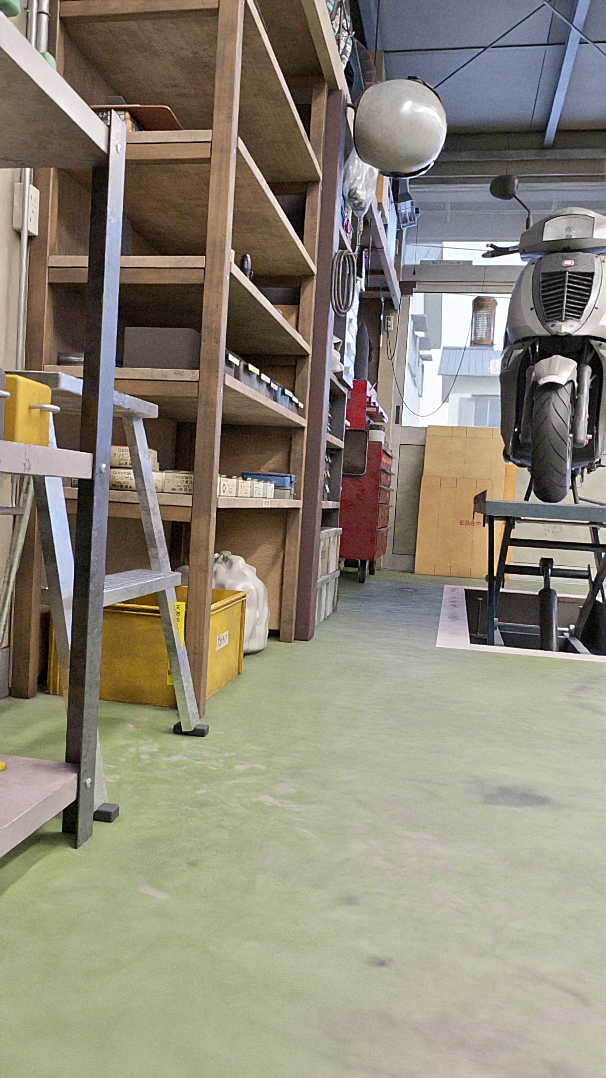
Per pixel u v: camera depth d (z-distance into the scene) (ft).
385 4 12.217
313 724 5.032
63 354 5.268
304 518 7.882
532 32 12.703
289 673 6.441
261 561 7.914
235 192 5.630
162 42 5.376
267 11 6.828
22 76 2.445
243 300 5.638
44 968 2.341
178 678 4.597
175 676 4.599
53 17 4.987
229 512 7.862
